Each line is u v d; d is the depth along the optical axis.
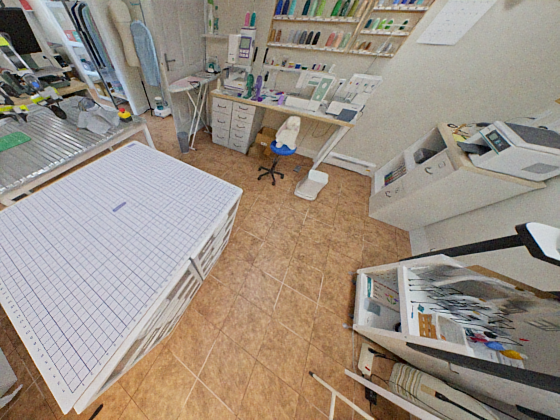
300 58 1.640
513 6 0.971
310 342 1.051
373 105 1.604
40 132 0.985
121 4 2.063
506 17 1.002
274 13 1.483
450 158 1.171
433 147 1.572
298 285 1.265
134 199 0.696
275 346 1.037
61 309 0.443
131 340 0.410
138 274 0.502
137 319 0.430
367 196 1.868
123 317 0.433
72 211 0.653
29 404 0.879
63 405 0.337
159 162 0.861
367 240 1.515
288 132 1.514
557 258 0.504
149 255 0.541
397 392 0.881
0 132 0.962
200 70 2.164
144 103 3.204
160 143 2.552
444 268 0.841
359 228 1.596
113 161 0.864
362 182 2.017
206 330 1.086
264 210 1.729
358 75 1.268
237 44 1.498
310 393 0.912
